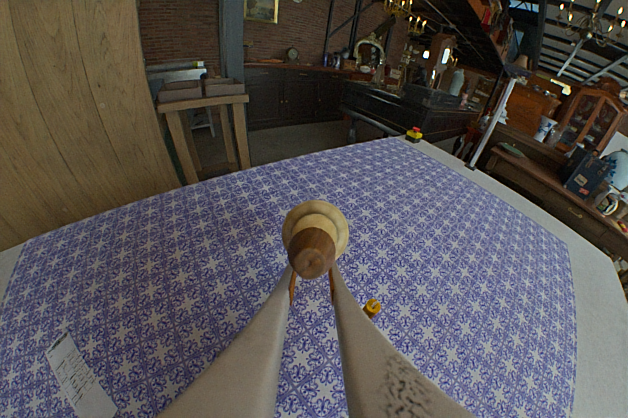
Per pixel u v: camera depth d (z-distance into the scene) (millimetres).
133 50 275
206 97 499
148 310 196
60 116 204
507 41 3541
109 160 344
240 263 313
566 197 991
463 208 590
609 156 1027
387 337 257
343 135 2950
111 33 218
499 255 436
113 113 307
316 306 282
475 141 1953
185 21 1567
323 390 184
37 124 162
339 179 597
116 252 240
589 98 2036
